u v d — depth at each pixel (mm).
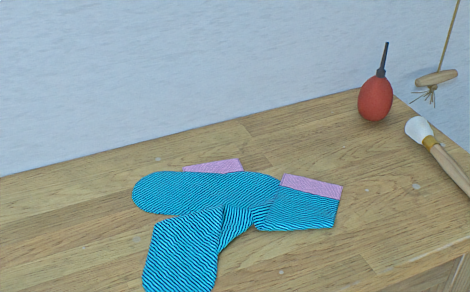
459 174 841
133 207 795
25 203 795
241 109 986
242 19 878
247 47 914
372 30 1018
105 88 839
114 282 687
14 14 717
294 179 850
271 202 791
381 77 941
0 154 824
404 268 732
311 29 952
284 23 919
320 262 722
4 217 771
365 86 957
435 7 1057
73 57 787
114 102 861
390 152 916
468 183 827
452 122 1307
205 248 726
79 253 723
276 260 723
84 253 723
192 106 933
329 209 799
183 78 892
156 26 817
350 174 867
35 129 826
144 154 893
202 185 830
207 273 699
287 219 769
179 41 849
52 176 844
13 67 757
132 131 908
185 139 929
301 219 771
